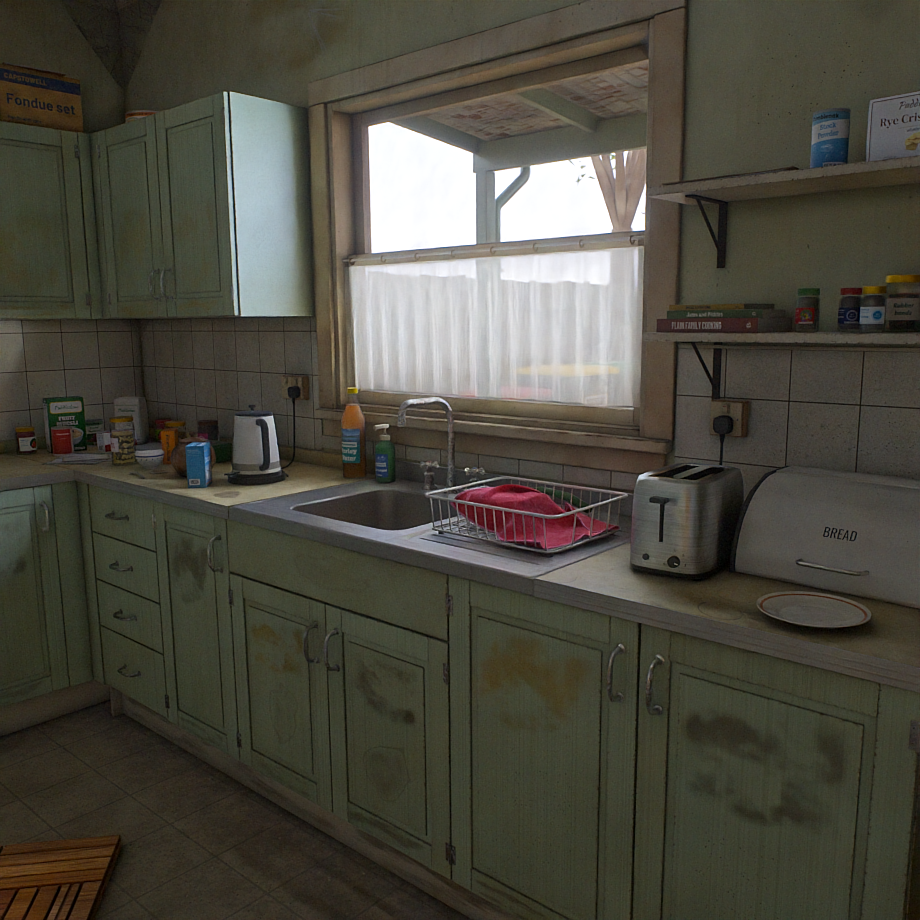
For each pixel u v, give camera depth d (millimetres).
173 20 3300
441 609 1889
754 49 1875
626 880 1651
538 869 1802
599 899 1709
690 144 2000
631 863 1639
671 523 1655
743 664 1432
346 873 2211
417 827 2043
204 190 2759
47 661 3005
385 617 2017
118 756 2819
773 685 1402
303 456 3085
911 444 1766
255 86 3024
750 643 1404
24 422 3432
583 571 1731
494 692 1819
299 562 2211
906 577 1494
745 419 1978
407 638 1976
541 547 1857
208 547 2420
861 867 1350
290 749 2354
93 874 2152
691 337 1833
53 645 3010
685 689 1513
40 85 3094
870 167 1559
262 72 2989
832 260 1826
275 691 2365
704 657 1479
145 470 2966
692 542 1641
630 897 1651
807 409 1897
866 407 1814
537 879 1808
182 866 2244
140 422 3570
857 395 1823
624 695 1598
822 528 1611
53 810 2506
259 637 2382
